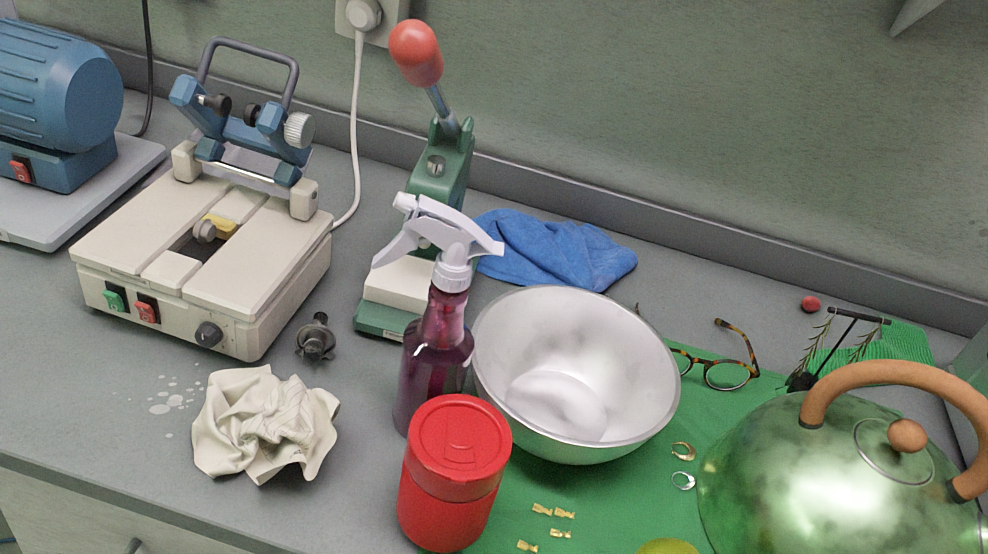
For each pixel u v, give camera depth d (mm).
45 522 729
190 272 684
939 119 837
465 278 575
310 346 709
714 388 815
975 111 822
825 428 634
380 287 765
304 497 625
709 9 823
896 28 770
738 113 890
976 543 596
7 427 622
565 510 663
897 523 576
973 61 791
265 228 751
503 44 909
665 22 844
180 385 689
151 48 960
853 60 820
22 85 727
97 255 676
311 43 972
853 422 635
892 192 905
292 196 749
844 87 840
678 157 946
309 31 962
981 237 913
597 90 916
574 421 733
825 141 885
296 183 756
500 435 564
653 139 939
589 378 784
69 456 613
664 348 726
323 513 617
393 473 660
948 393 555
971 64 793
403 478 575
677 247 1014
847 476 597
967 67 796
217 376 672
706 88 881
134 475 611
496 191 1030
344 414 700
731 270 1006
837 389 602
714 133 914
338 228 914
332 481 642
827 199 932
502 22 891
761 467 632
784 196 944
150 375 691
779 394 827
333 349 742
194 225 743
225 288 674
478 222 966
